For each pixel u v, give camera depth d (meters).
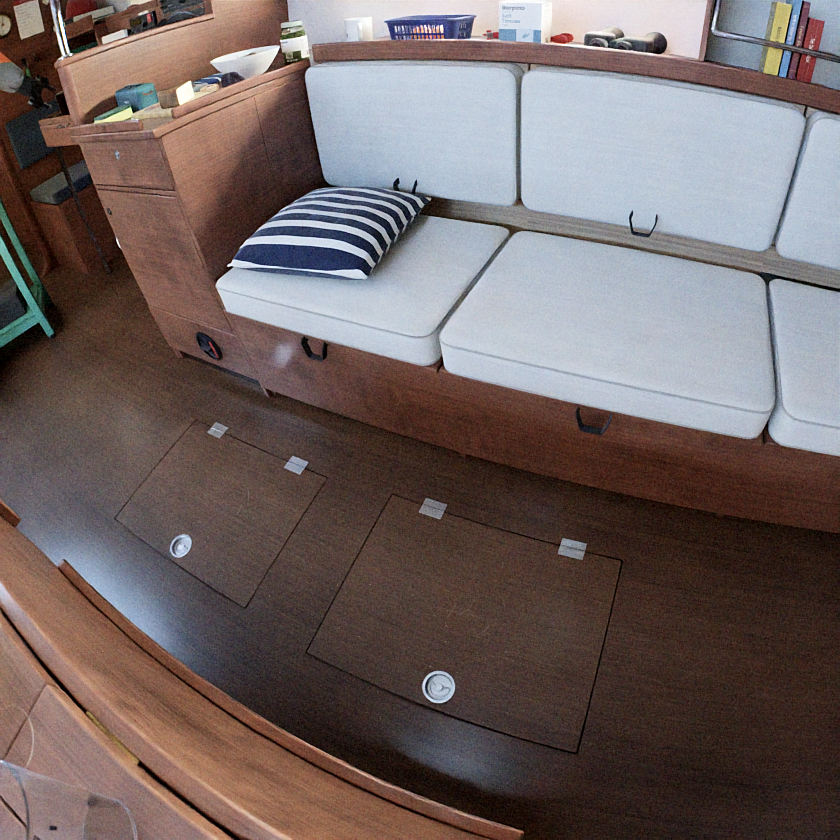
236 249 1.075
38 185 1.537
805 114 1.019
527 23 1.075
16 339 1.312
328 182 1.349
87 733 0.162
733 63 1.225
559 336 0.943
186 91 0.866
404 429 1.188
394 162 1.249
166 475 1.038
